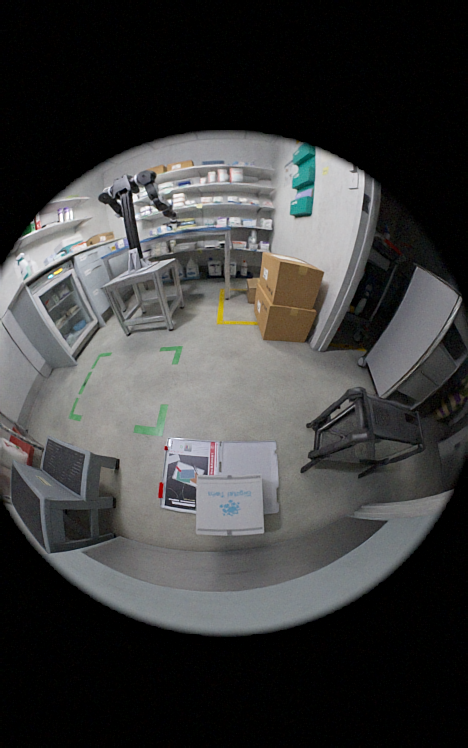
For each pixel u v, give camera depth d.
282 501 0.438
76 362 0.858
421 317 0.235
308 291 0.655
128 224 0.439
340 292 0.546
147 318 0.918
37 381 0.664
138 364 0.845
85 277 0.729
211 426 0.630
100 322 1.139
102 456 0.420
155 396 0.714
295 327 0.854
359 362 0.839
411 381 0.369
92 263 0.737
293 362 0.844
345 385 0.746
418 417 0.212
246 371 0.803
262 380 0.768
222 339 0.958
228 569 0.202
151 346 0.939
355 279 0.458
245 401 0.699
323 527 0.329
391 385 0.491
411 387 0.389
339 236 0.375
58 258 0.370
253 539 0.352
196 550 0.321
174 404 0.690
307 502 0.422
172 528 0.372
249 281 1.273
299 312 0.761
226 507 0.303
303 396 0.710
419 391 0.367
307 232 0.621
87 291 0.823
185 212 1.119
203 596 0.085
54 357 0.750
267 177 0.583
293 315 0.783
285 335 0.914
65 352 0.729
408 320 0.335
